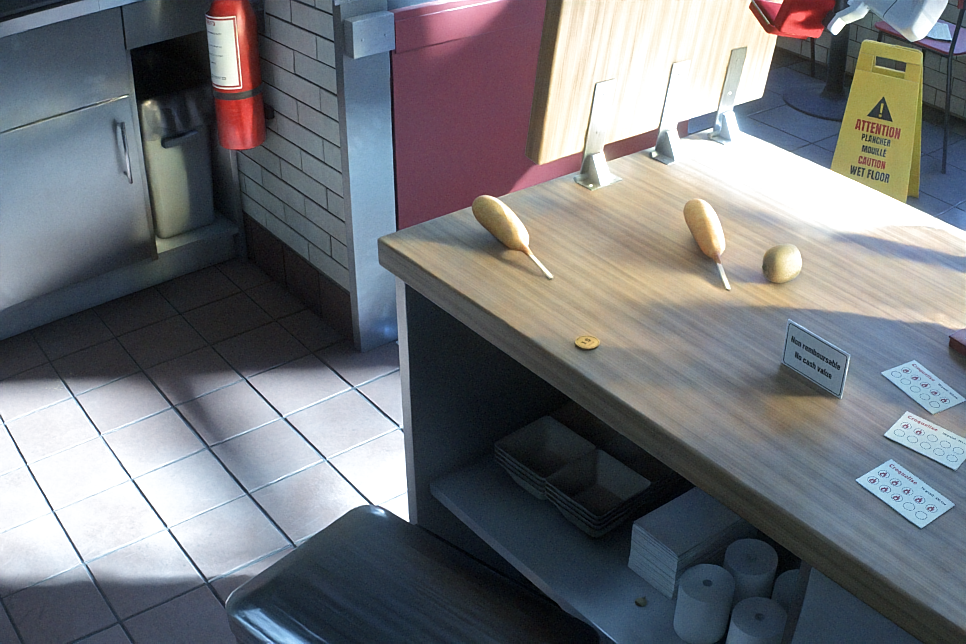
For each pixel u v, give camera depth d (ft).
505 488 5.340
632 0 4.649
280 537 7.402
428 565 4.324
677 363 3.835
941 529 3.065
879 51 10.747
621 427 3.689
